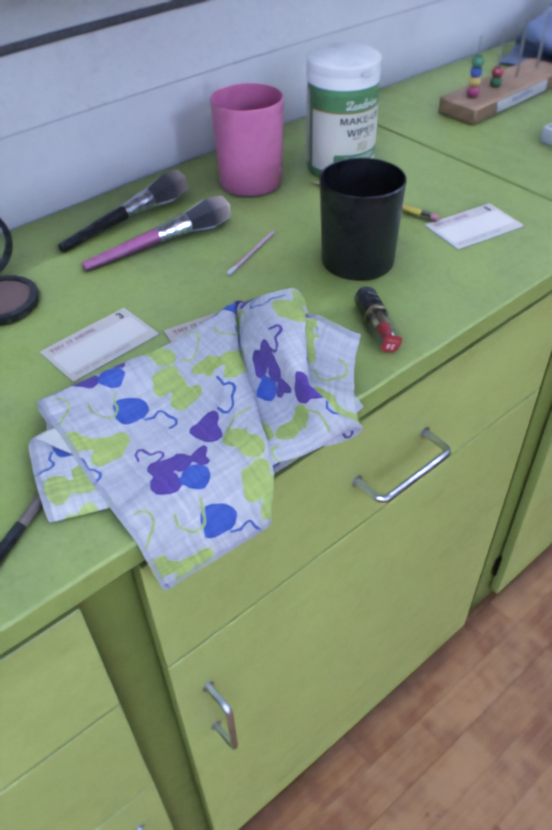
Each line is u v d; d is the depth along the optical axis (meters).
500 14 1.139
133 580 0.575
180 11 0.785
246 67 0.882
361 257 0.685
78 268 0.732
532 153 0.893
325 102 0.787
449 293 0.689
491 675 1.274
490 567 1.288
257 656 0.767
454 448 0.816
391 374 0.610
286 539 0.665
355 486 0.697
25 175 0.771
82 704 0.586
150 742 0.756
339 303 0.681
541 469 1.099
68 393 0.573
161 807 0.822
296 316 0.560
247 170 0.801
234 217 0.795
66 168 0.798
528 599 1.379
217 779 0.893
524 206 0.802
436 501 0.869
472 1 1.080
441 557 1.000
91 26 0.743
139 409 0.575
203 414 0.568
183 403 0.578
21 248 0.762
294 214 0.797
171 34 0.793
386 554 0.854
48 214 0.814
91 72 0.757
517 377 0.828
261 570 0.666
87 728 0.615
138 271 0.726
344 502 0.704
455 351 0.659
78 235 0.756
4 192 0.766
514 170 0.862
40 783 0.611
